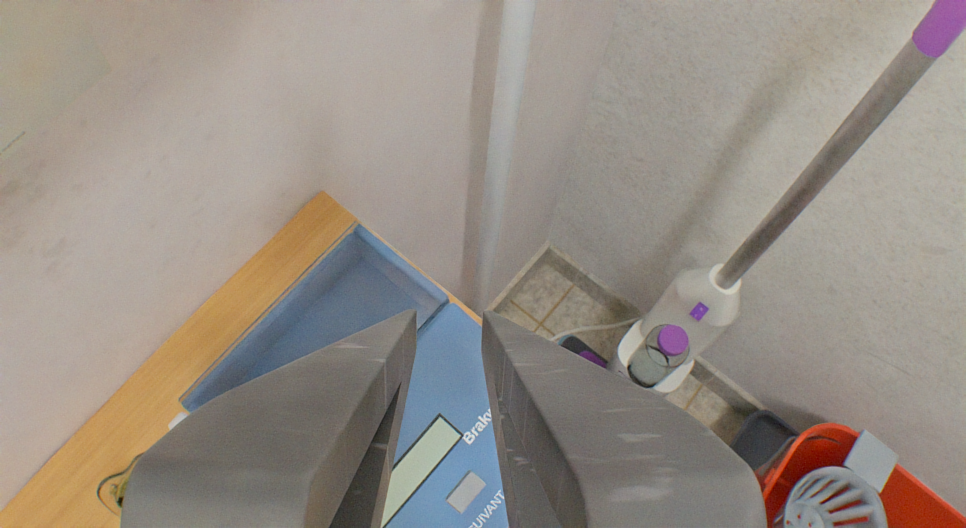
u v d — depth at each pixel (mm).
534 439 95
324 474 76
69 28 272
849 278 923
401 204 704
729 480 73
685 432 84
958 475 1053
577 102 988
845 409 1155
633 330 1151
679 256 1176
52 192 322
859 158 769
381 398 109
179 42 332
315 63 438
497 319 136
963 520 952
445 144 698
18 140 285
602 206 1228
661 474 74
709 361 1368
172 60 336
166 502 68
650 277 1291
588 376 104
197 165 405
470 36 590
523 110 823
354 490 112
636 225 1198
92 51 289
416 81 564
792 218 693
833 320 1011
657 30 845
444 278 1006
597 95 1017
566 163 1168
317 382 98
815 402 1206
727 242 1058
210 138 400
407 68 538
